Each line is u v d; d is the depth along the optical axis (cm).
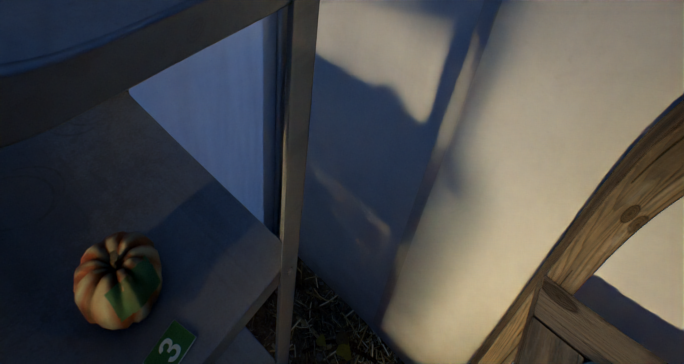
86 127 58.5
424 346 128.9
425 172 96.4
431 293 115.3
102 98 18.7
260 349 75.2
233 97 102.2
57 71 16.5
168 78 82.1
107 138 57.8
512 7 68.3
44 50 16.4
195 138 96.4
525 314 81.5
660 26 58.2
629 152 61.0
